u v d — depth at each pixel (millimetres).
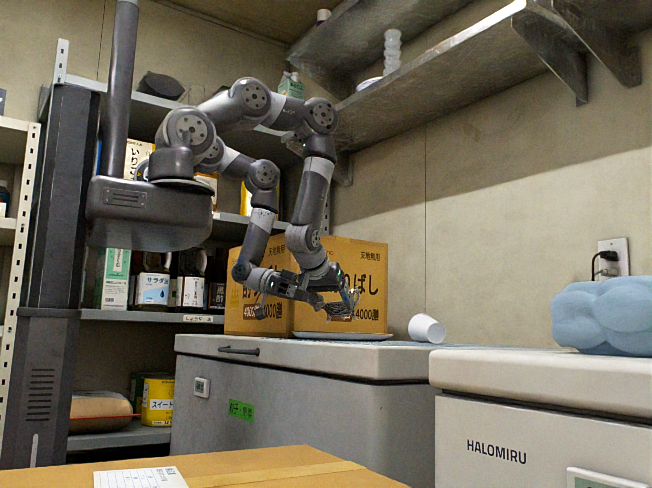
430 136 1878
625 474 582
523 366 697
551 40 1332
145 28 2428
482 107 1695
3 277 2003
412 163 1940
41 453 981
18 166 2071
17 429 969
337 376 1066
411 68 1527
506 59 1449
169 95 2037
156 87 2012
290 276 1410
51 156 1069
